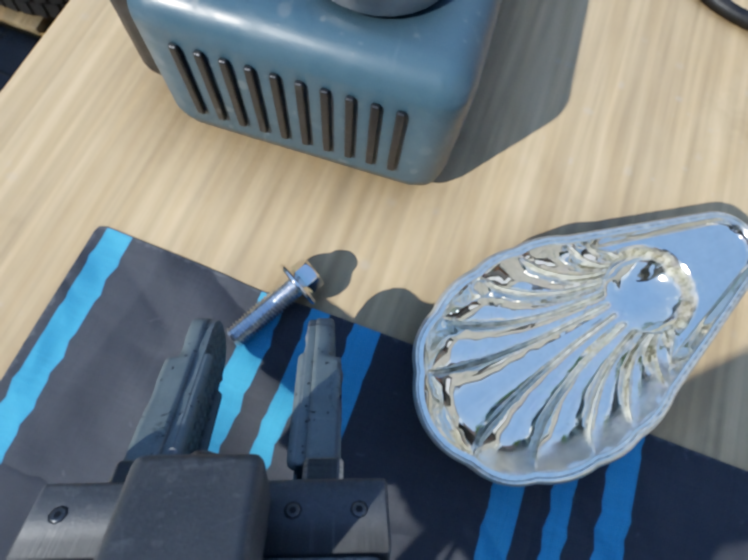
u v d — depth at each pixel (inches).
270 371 9.10
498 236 10.27
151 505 4.11
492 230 10.30
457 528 8.50
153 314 9.28
